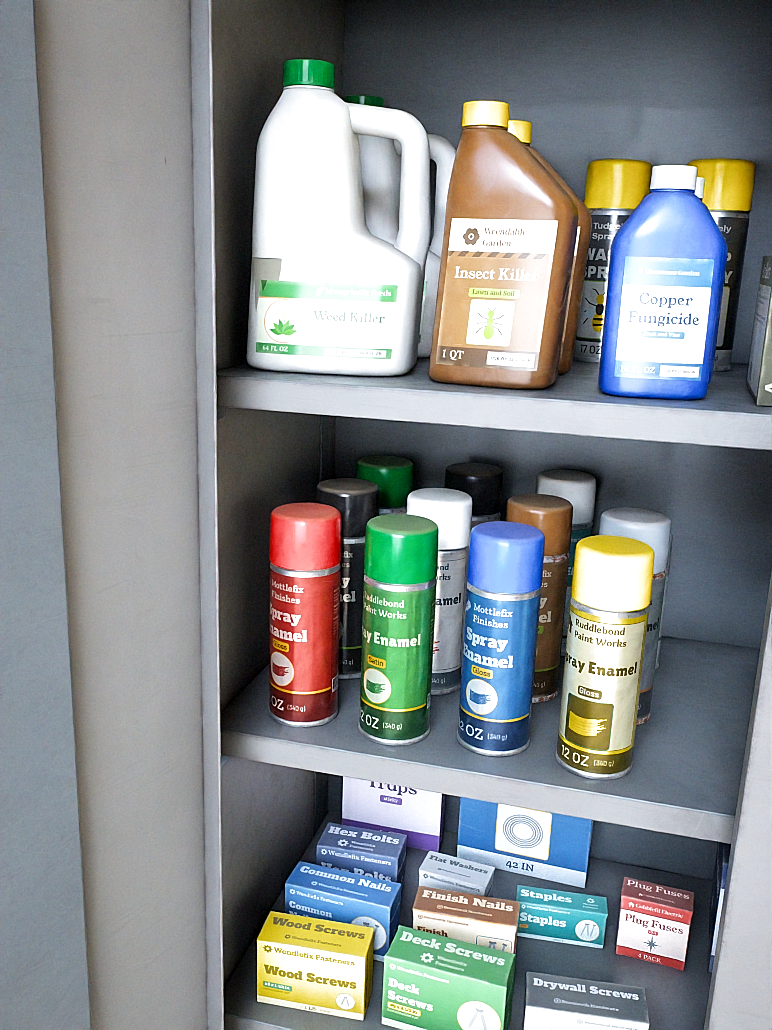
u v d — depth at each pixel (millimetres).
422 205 794
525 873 1175
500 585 795
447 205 751
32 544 614
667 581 1005
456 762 824
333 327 793
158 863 780
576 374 875
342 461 1173
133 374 669
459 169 739
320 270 785
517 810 1156
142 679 729
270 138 770
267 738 855
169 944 809
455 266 753
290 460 1023
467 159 736
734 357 1027
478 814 1175
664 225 703
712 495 1068
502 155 726
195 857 815
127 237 644
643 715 904
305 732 867
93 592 677
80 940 710
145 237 656
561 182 826
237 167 822
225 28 773
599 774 804
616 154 1008
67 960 704
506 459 1119
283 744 853
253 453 921
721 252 709
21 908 661
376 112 782
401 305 789
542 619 917
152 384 684
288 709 873
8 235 563
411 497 919
